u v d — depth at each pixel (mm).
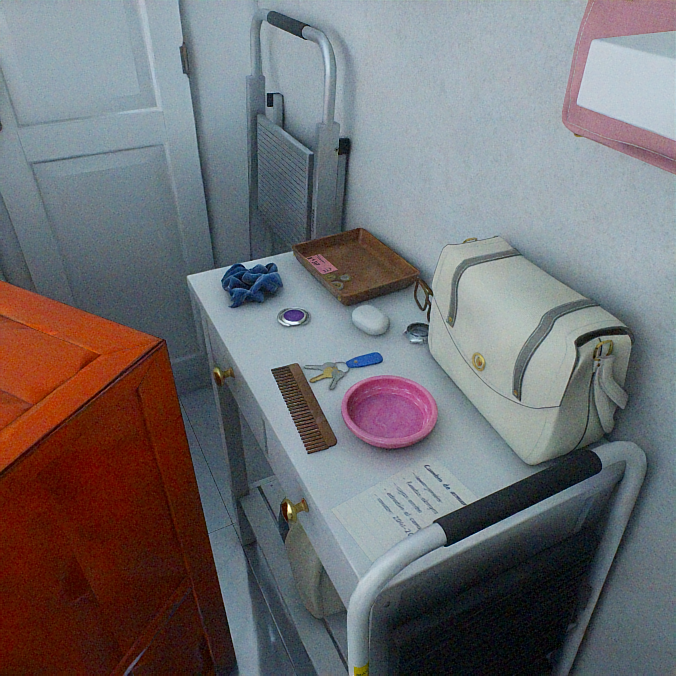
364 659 591
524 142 756
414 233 1059
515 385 672
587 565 749
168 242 1628
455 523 552
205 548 986
